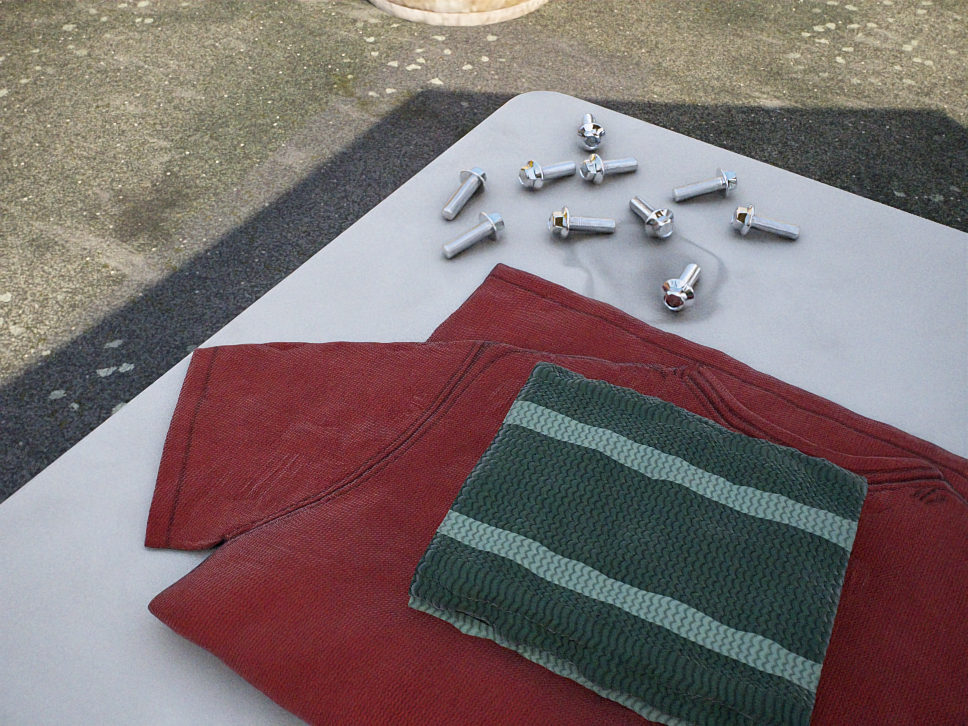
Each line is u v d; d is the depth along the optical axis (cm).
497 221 70.6
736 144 212.7
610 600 45.2
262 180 202.2
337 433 57.6
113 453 57.5
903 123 219.1
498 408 58.9
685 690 42.5
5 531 53.5
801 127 217.7
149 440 58.2
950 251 71.4
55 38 246.2
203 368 61.8
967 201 197.9
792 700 41.7
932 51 243.3
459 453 56.5
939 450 57.2
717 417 58.2
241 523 52.8
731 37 248.2
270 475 55.5
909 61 239.6
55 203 196.1
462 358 62.2
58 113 220.6
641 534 47.9
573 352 63.2
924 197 198.9
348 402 59.4
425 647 45.6
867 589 50.2
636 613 44.7
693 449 51.5
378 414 58.7
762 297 67.7
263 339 64.5
